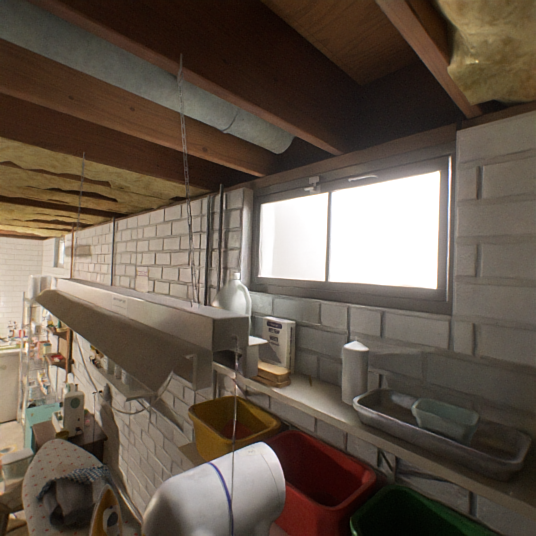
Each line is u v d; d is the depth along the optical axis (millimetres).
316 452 1016
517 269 685
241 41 777
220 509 573
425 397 813
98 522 1264
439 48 581
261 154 1374
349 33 919
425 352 822
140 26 607
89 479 1712
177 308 546
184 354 434
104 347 586
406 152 934
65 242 4290
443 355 790
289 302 1177
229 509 583
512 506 522
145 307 645
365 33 916
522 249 680
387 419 689
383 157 986
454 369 767
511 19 497
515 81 685
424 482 808
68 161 1328
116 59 732
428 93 988
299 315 1139
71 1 527
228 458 660
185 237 1789
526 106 729
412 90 1026
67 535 1462
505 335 696
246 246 1425
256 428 1224
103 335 629
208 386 458
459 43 594
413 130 1019
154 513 544
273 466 676
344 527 780
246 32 787
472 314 743
